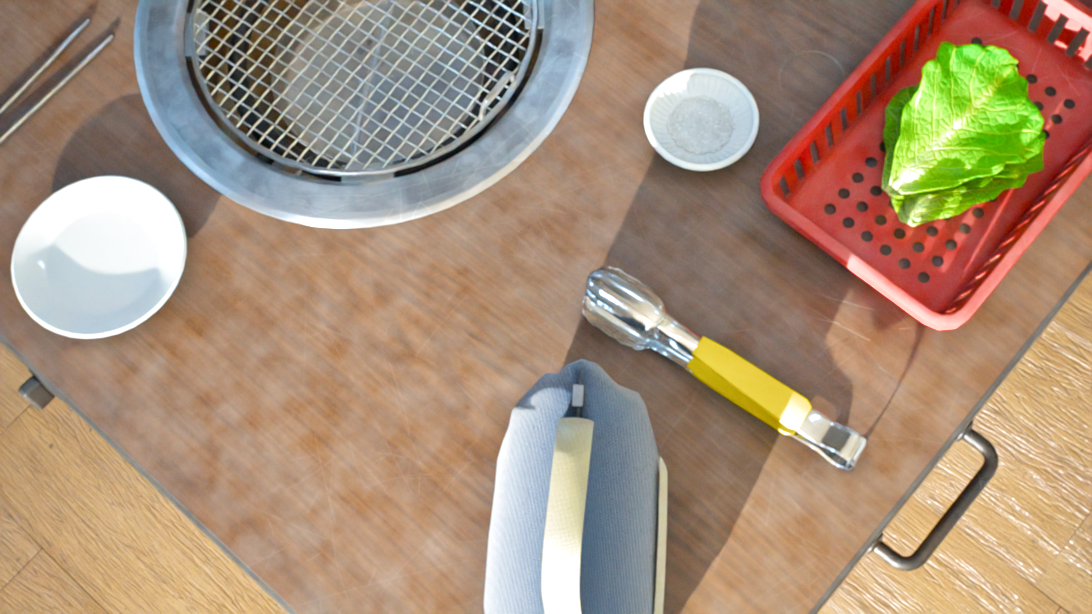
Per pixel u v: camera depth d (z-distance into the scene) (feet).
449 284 3.888
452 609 3.568
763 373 3.633
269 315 3.875
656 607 3.250
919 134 3.808
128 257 3.933
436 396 3.773
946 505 6.003
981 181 3.814
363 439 3.738
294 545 3.643
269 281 3.912
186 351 3.847
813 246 3.886
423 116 4.081
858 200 3.919
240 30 4.385
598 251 3.906
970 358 3.753
